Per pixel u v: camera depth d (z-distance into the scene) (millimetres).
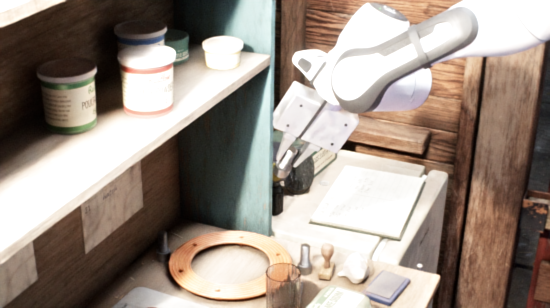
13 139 1311
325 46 2368
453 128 2309
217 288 1666
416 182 2102
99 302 1648
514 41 1171
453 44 1176
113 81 1546
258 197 1840
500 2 1159
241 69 1611
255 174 1819
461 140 2213
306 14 2350
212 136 1825
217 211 1901
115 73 1585
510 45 1178
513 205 2225
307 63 1437
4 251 1025
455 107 2282
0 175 1199
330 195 2035
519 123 2128
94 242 1624
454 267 2374
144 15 1639
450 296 2418
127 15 1583
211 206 1903
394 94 1287
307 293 1691
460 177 2256
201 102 1458
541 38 1164
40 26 1350
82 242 1588
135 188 1732
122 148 1287
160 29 1504
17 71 1318
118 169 1241
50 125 1331
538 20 1136
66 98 1300
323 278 1730
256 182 1826
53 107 1310
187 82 1545
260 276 1744
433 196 2081
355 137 2338
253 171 1818
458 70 2237
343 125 1470
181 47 1619
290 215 1975
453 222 2319
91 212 1594
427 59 1197
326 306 1533
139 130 1348
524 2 1134
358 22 1357
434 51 1191
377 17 1335
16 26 1294
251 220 1873
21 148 1282
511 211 2234
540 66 2050
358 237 1890
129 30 1504
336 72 1281
